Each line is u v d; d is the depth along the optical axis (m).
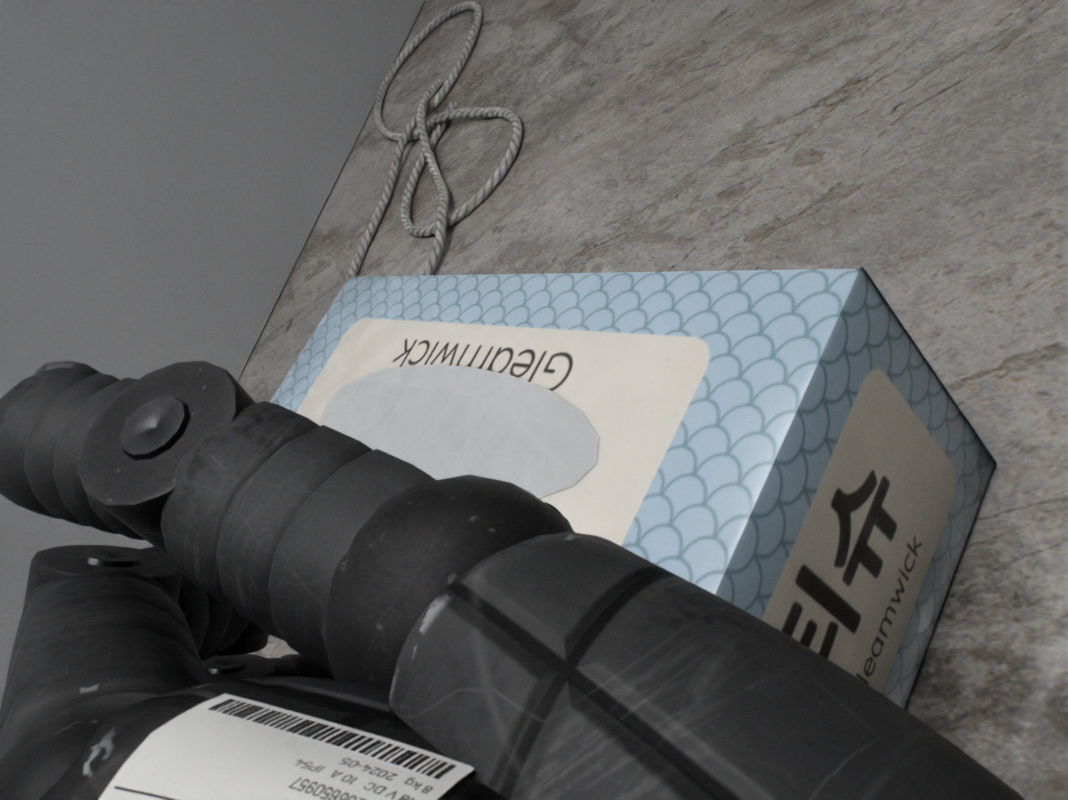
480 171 0.556
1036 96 0.301
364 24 0.775
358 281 0.357
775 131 0.384
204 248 0.625
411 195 0.600
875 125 0.345
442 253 0.528
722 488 0.181
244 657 0.116
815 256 0.328
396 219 0.601
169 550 0.068
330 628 0.057
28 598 0.081
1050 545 0.221
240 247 0.646
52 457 0.075
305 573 0.059
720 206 0.380
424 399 0.274
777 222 0.351
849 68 0.374
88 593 0.073
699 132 0.421
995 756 0.204
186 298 0.608
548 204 0.477
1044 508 0.227
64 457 0.074
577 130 0.502
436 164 0.597
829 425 0.187
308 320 0.605
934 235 0.297
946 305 0.279
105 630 0.065
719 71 0.439
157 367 0.585
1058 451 0.232
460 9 0.746
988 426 0.249
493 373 0.258
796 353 0.188
